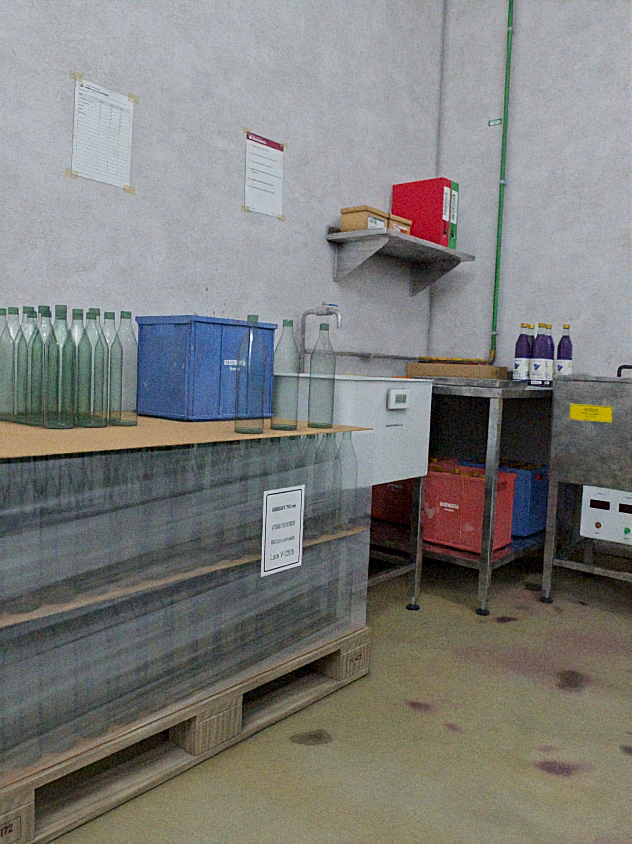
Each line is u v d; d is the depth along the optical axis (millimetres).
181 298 2440
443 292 3686
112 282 2220
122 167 2210
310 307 2980
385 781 1501
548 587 2731
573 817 1395
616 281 3105
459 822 1369
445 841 1311
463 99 3573
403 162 3439
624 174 3067
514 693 1944
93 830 1298
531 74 3331
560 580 3045
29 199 1984
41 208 2014
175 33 2325
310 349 2924
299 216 2880
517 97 3381
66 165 2063
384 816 1380
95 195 2147
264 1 2628
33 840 1231
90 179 2129
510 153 3415
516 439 3441
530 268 3368
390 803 1424
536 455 3375
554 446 2689
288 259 2849
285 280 2846
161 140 2319
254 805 1399
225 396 2014
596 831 1352
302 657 1799
